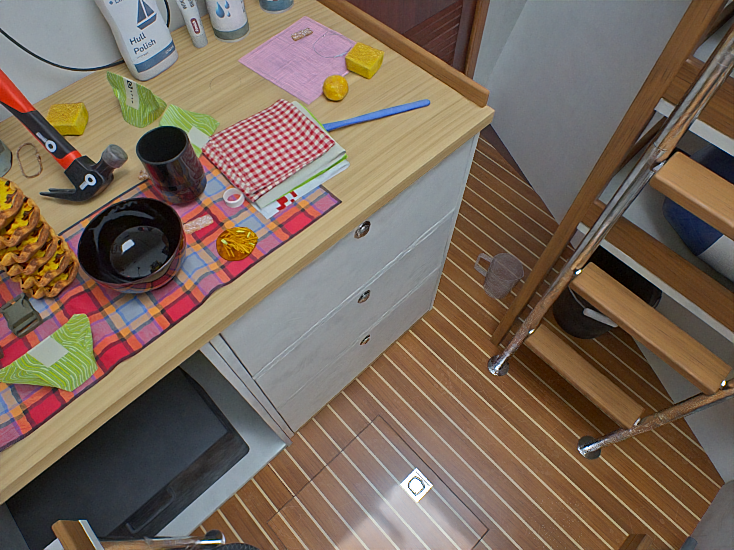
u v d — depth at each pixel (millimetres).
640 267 811
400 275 991
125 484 958
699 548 1091
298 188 657
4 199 487
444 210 920
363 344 1117
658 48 1297
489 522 1188
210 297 584
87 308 572
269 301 658
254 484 1235
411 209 801
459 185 888
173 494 969
